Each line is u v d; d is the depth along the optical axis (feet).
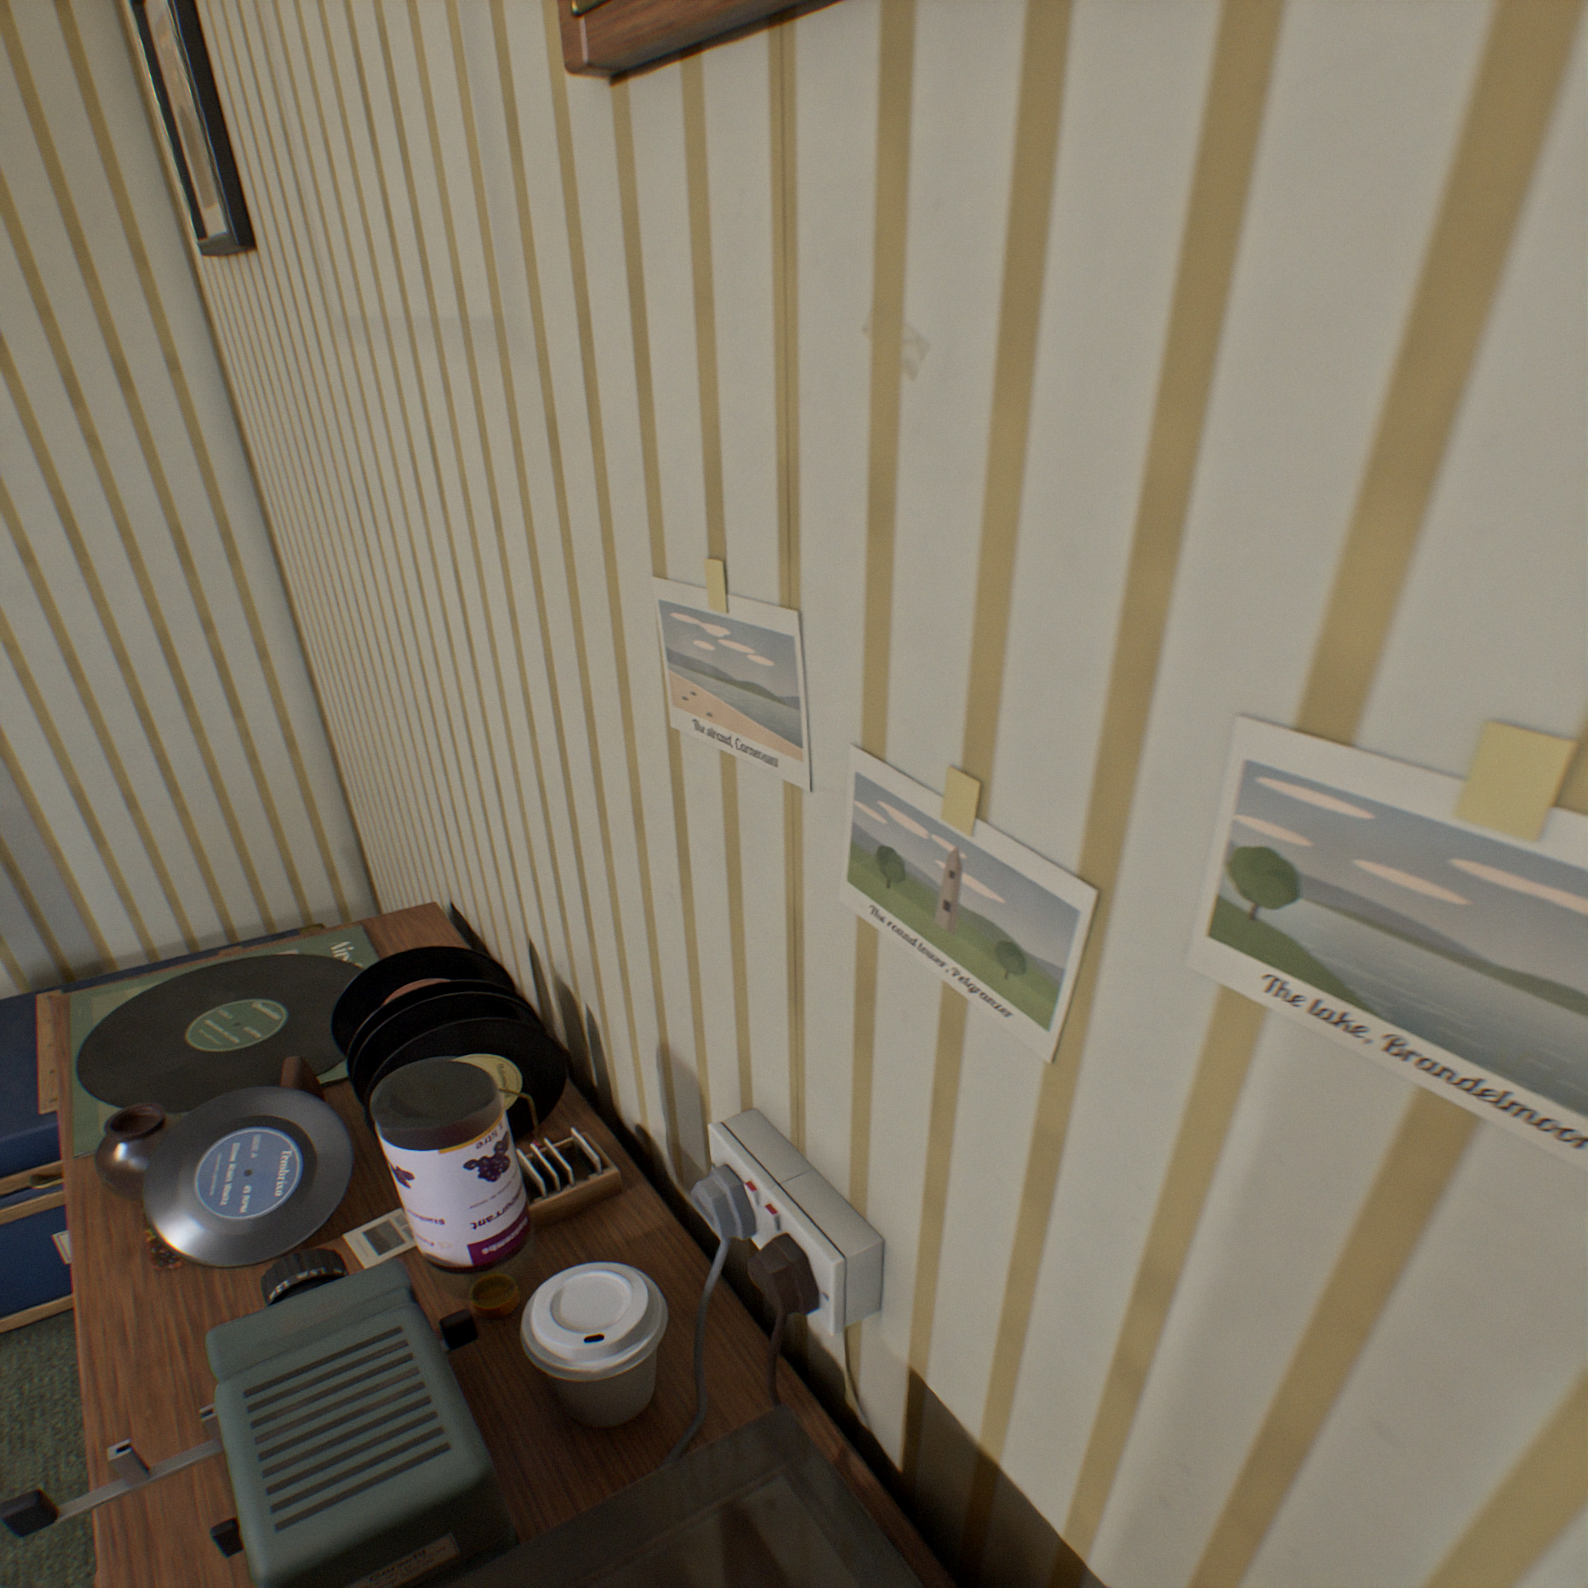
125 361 4.968
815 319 1.336
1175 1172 1.300
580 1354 2.281
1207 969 1.142
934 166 1.096
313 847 6.606
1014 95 0.989
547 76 1.688
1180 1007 1.201
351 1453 1.998
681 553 1.842
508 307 2.112
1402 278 0.770
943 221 1.110
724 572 1.739
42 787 5.669
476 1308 2.752
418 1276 2.888
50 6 4.281
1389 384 0.801
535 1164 3.167
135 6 3.857
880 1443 2.480
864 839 1.646
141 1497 2.350
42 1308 5.185
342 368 3.330
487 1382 2.600
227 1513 2.318
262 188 3.428
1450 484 0.788
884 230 1.185
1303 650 0.932
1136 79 0.886
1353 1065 1.031
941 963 1.579
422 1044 3.053
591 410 1.952
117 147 4.595
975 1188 1.719
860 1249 2.056
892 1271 2.099
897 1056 1.791
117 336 4.908
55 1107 4.843
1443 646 0.831
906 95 1.095
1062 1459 1.775
